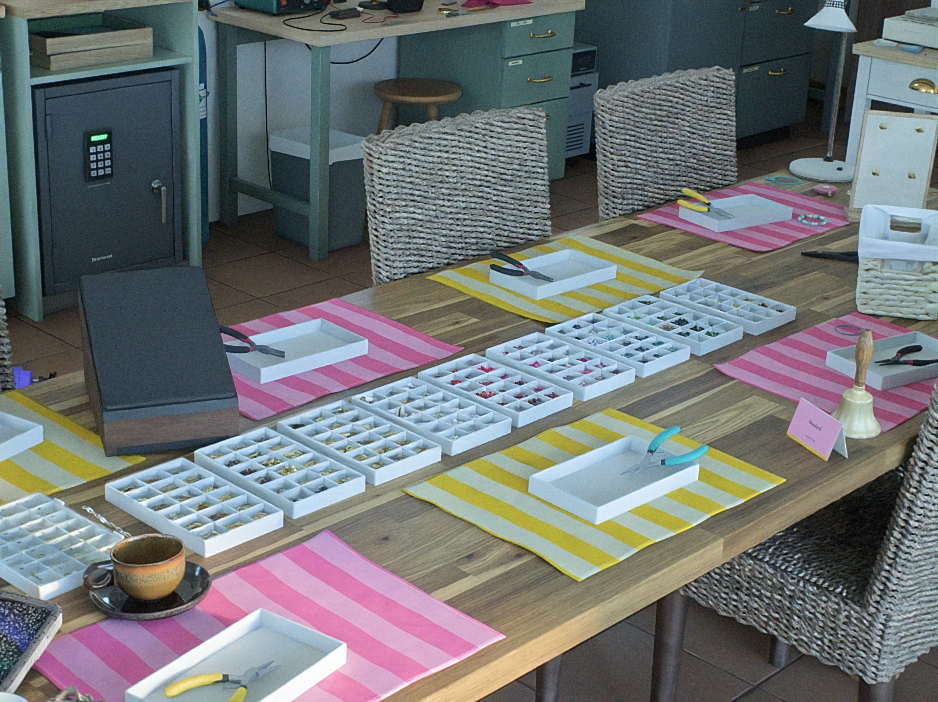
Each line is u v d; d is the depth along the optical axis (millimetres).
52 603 1777
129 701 1663
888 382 2585
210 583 1877
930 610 2585
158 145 4935
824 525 2755
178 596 1872
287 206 5454
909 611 2537
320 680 1743
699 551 2058
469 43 5876
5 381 2446
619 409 2468
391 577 1955
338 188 5428
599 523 2112
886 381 2582
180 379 2249
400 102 5721
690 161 3643
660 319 2805
